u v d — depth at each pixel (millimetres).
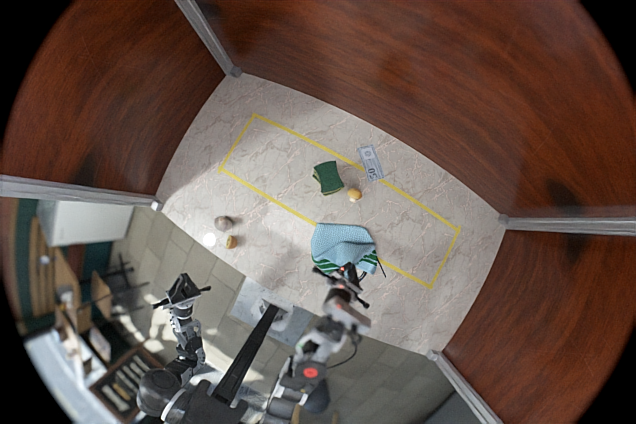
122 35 193
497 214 605
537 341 264
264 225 605
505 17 110
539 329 279
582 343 144
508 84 199
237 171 612
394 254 601
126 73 269
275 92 624
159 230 1405
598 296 156
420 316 591
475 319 532
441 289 595
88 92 199
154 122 453
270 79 613
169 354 1350
